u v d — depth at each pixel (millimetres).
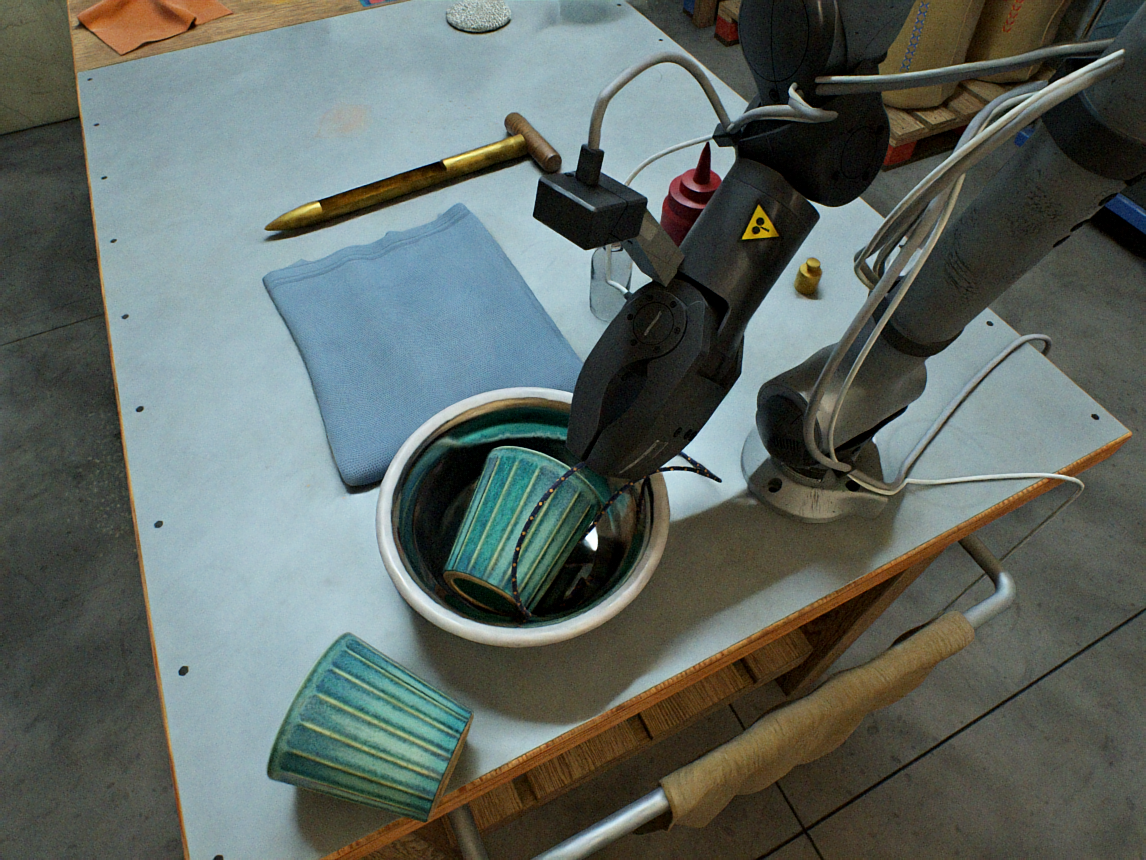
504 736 475
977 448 617
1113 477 1587
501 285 717
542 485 489
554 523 486
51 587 1414
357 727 402
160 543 558
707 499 585
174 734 473
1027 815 1183
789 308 717
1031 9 2143
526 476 491
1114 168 285
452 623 450
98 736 1248
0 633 1356
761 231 423
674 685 505
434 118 920
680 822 652
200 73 989
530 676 499
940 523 573
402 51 1026
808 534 566
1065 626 1380
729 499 585
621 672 501
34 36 2211
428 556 527
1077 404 647
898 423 633
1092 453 616
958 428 630
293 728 396
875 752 1244
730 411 639
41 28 2205
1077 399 650
